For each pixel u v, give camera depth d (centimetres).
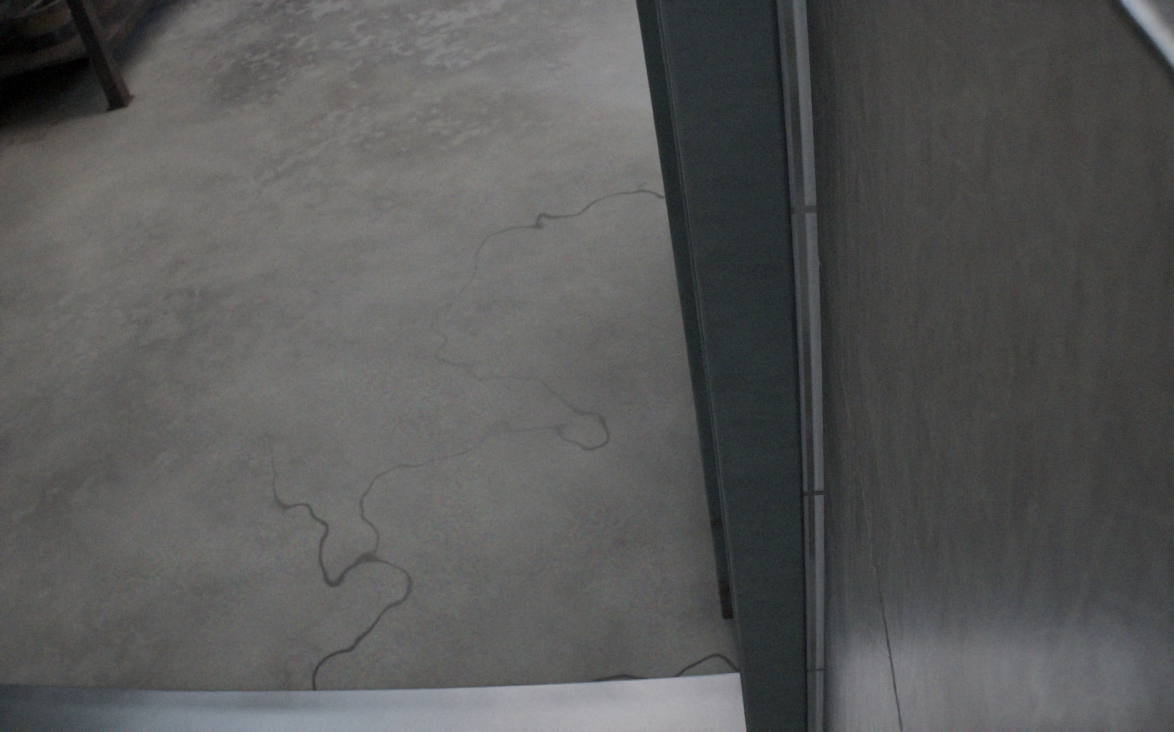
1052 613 13.7
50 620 114.5
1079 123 10.9
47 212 184.8
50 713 104.3
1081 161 11.0
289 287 154.3
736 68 43.2
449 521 117.6
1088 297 11.4
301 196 172.4
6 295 166.6
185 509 124.6
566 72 189.2
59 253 173.2
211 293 156.5
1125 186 9.8
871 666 38.5
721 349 53.6
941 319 20.2
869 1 24.2
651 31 61.6
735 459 59.0
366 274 153.6
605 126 173.4
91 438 136.7
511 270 148.9
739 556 64.9
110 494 128.3
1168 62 8.4
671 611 104.8
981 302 16.7
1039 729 14.5
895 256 25.2
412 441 127.5
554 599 108.0
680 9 41.5
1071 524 12.7
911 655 27.8
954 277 18.6
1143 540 10.1
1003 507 16.3
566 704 98.4
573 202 158.8
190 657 108.5
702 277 50.6
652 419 124.3
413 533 117.0
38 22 206.2
